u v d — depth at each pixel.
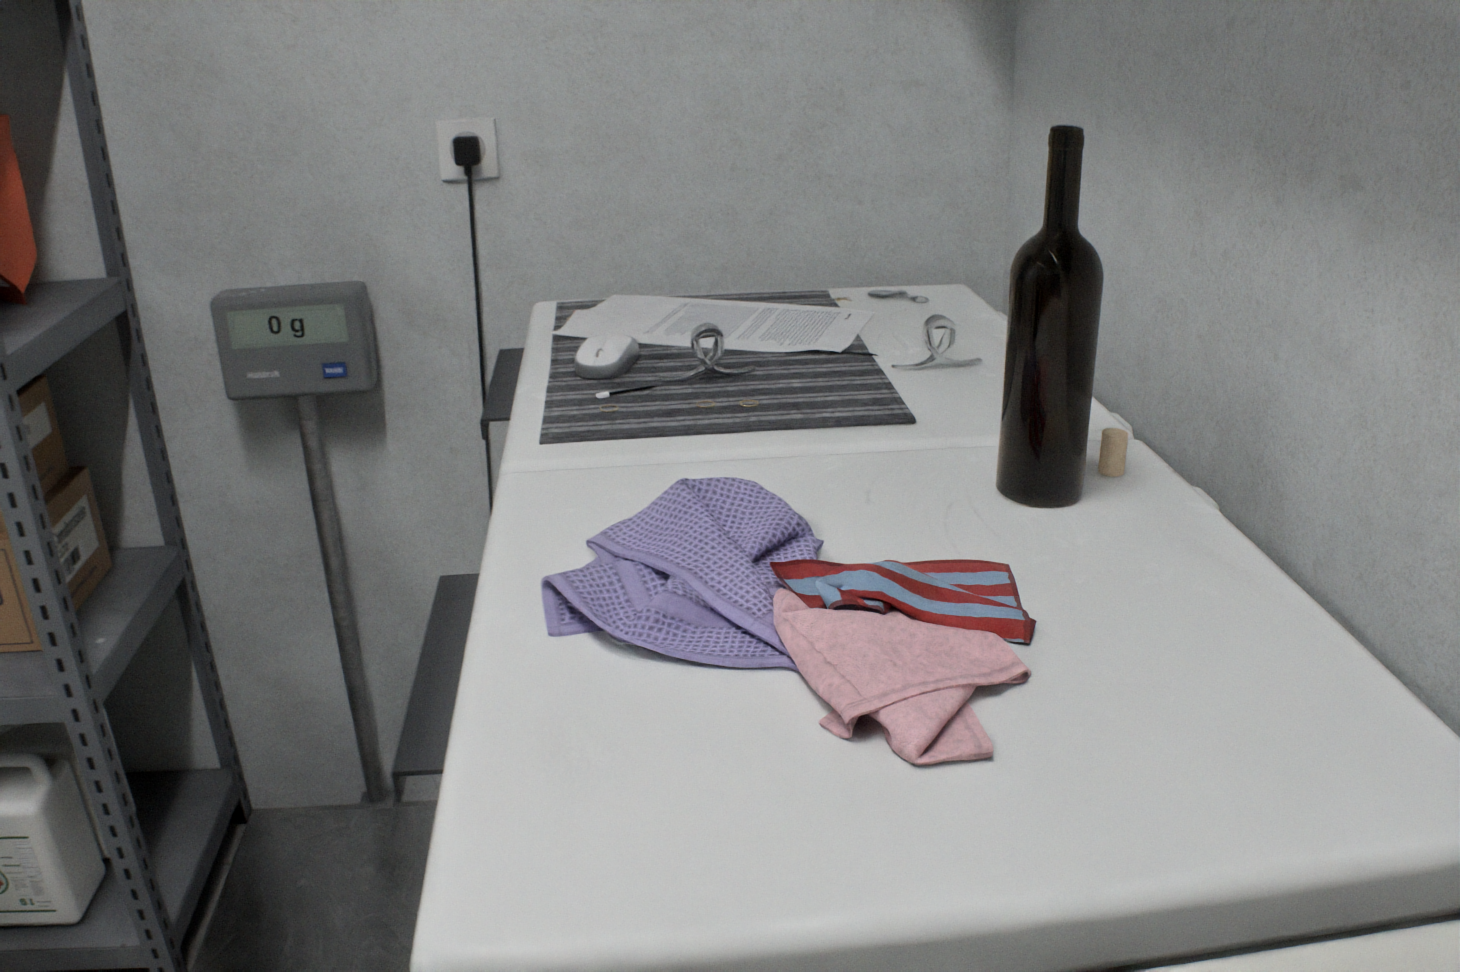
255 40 1.571
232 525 1.862
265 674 1.979
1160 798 0.649
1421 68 0.810
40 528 1.368
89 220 1.643
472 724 0.730
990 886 0.590
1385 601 0.905
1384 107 0.858
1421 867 0.598
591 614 0.807
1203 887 0.587
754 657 0.789
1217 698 0.737
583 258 1.750
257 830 1.913
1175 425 1.271
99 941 1.643
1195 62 1.154
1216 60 1.111
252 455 1.818
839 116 1.702
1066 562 0.912
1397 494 0.882
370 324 1.705
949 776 0.674
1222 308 1.146
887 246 1.789
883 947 0.572
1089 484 1.048
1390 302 0.874
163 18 1.544
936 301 1.621
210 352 1.744
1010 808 0.646
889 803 0.654
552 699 0.754
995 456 1.110
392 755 2.071
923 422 1.195
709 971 0.566
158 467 1.802
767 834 0.633
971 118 1.721
